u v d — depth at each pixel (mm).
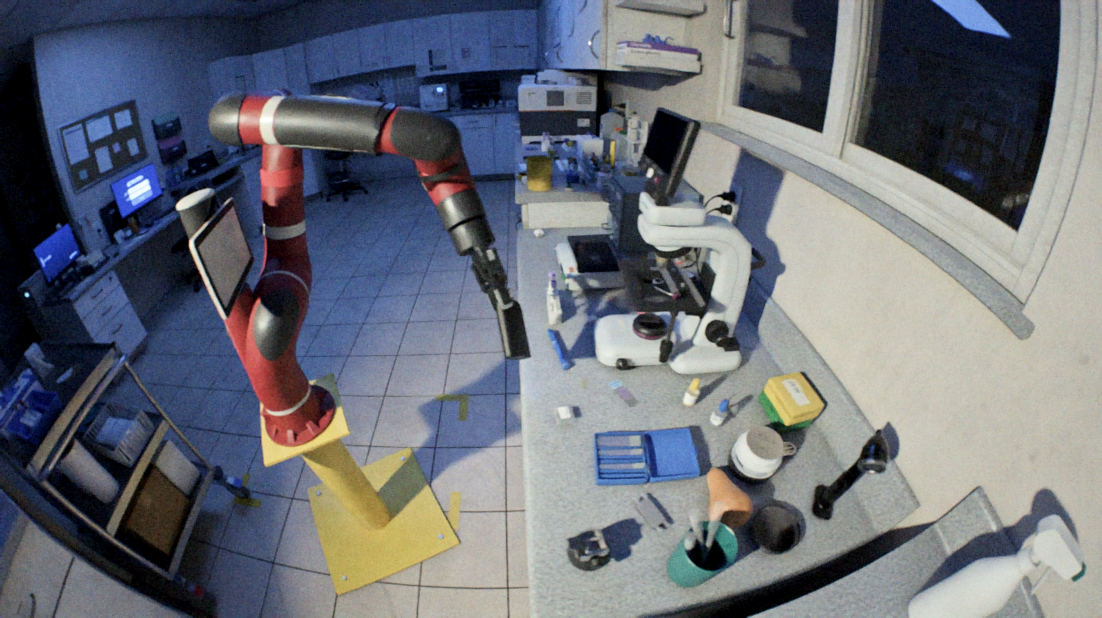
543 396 750
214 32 2608
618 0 962
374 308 2345
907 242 412
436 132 529
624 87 1932
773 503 519
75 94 1140
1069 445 123
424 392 1766
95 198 1617
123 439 686
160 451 859
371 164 4761
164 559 712
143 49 1713
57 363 606
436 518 1228
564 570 464
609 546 493
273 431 777
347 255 2991
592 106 2031
